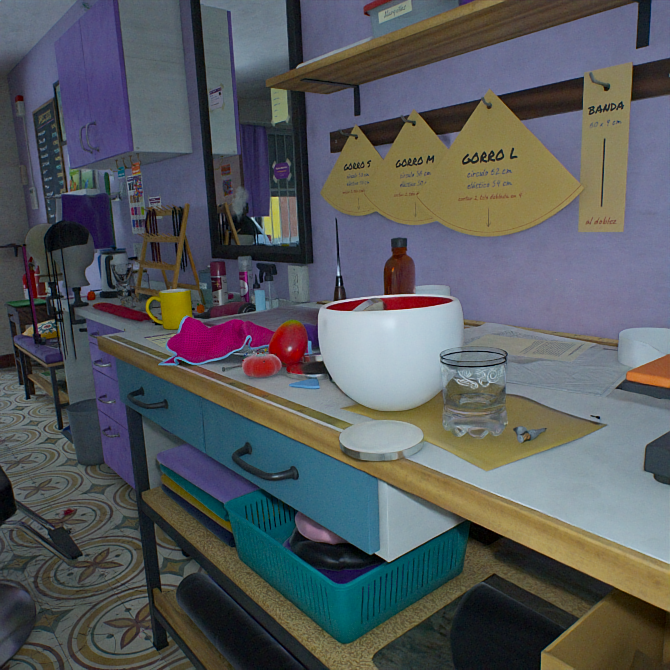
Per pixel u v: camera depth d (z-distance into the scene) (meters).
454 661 0.894
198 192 2.488
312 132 1.834
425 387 0.750
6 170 4.808
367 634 0.965
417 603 1.036
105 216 3.141
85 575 1.971
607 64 1.116
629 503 0.533
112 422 2.488
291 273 1.988
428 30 1.170
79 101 2.668
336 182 1.728
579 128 1.177
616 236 1.154
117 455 2.508
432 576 1.054
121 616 1.757
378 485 0.737
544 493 0.559
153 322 2.047
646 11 1.045
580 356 1.049
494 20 1.126
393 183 1.525
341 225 1.796
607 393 0.840
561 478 0.587
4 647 1.624
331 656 0.921
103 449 2.663
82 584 1.919
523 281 1.332
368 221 1.700
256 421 0.886
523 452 0.647
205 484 1.304
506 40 1.265
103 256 2.850
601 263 1.186
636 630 0.795
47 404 3.898
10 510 1.551
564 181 1.145
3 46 3.990
